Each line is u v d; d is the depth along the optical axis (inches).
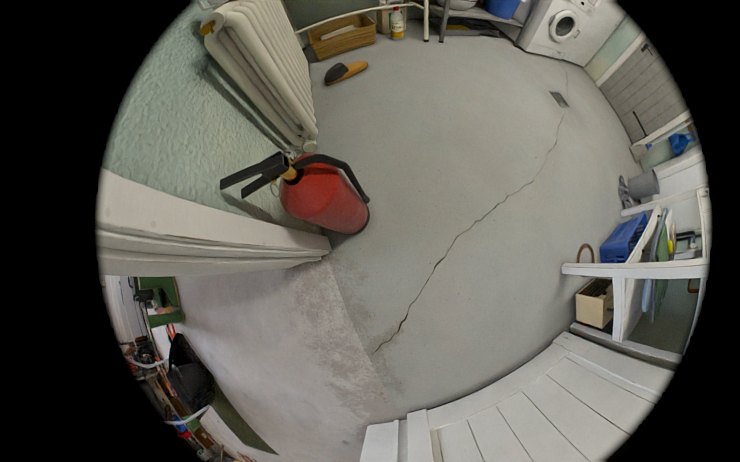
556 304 26.17
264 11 5.98
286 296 26.66
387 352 25.57
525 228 28.15
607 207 28.76
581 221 28.31
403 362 25.31
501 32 37.76
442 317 26.36
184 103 4.54
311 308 26.46
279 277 27.08
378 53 34.01
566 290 26.48
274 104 15.40
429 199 28.76
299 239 18.63
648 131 20.81
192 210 5.80
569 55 32.42
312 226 25.29
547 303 26.27
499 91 32.29
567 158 30.19
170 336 22.63
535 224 28.24
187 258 5.92
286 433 21.11
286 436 20.84
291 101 14.54
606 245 25.14
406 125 30.61
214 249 7.50
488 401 19.51
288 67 13.43
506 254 27.57
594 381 10.24
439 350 25.57
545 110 31.99
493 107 31.49
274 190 17.32
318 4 22.98
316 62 34.08
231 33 5.23
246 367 24.05
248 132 13.43
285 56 12.88
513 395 18.50
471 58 34.00
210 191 8.04
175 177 4.89
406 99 31.51
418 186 29.04
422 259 27.57
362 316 26.38
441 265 27.44
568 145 30.72
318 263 27.47
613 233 26.74
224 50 5.18
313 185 12.78
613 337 13.44
